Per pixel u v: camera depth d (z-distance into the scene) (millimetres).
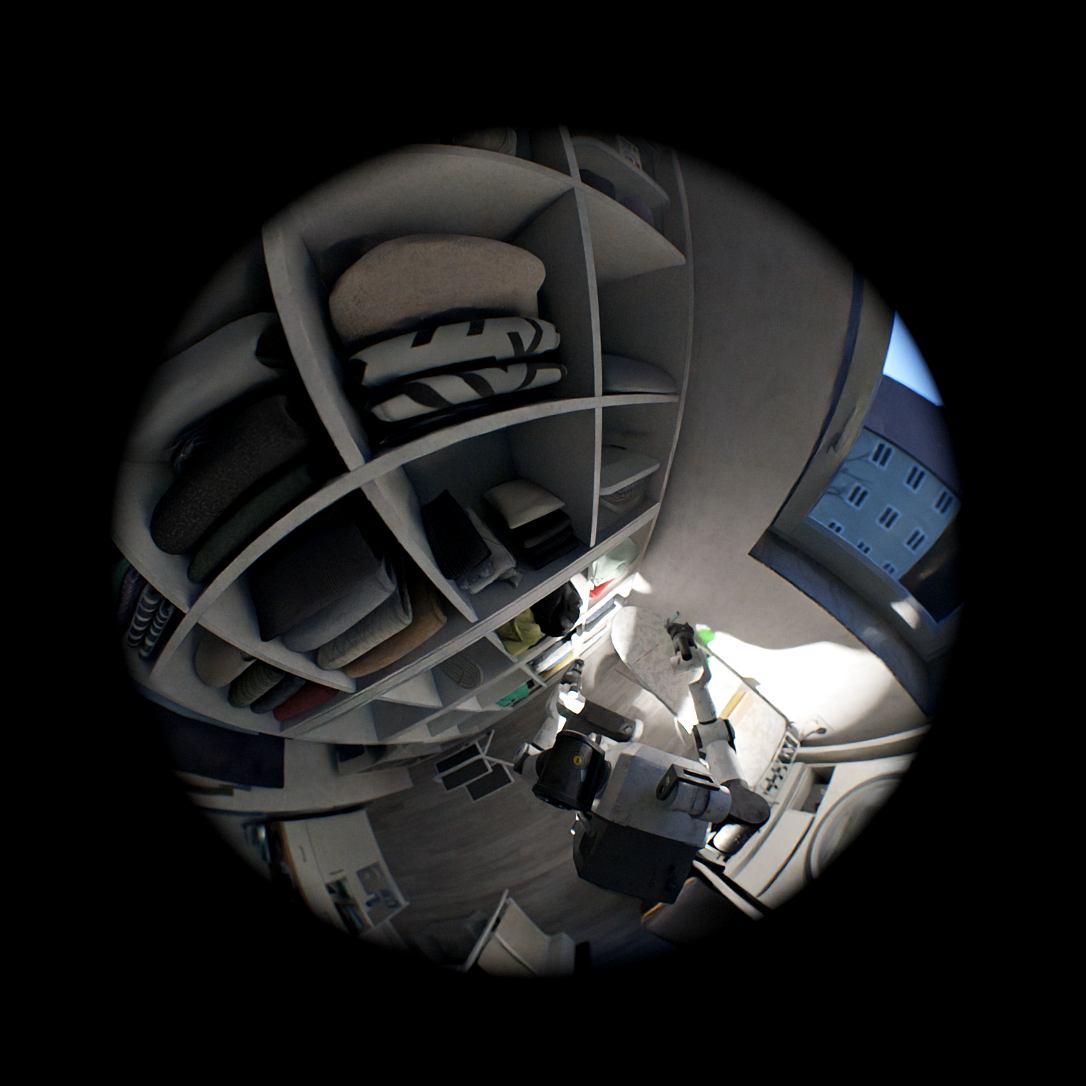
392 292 79
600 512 603
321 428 141
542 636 680
